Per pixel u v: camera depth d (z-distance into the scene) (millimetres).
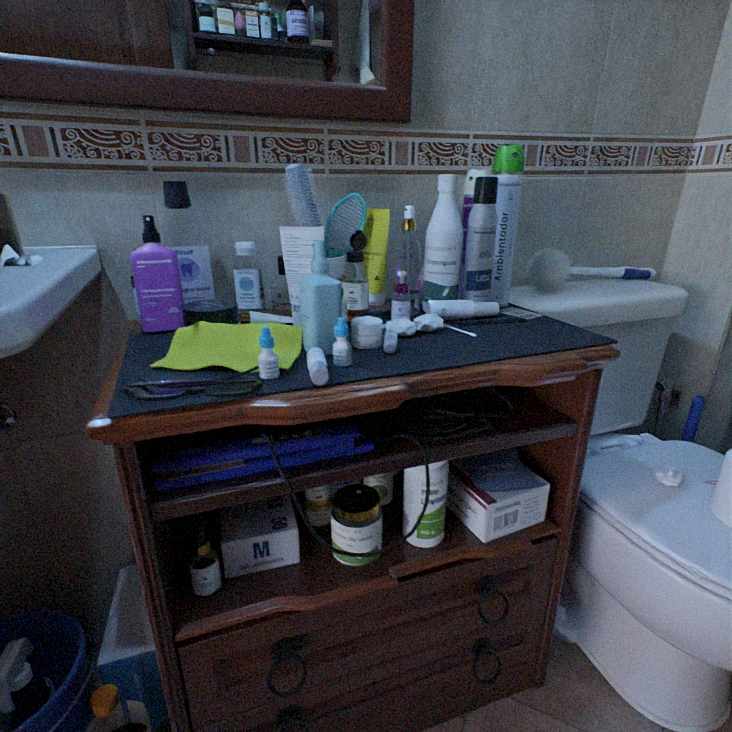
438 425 715
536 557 818
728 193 1078
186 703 673
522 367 631
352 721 800
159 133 770
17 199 740
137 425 494
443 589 765
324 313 623
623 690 944
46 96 687
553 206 1066
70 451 897
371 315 847
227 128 799
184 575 705
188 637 622
